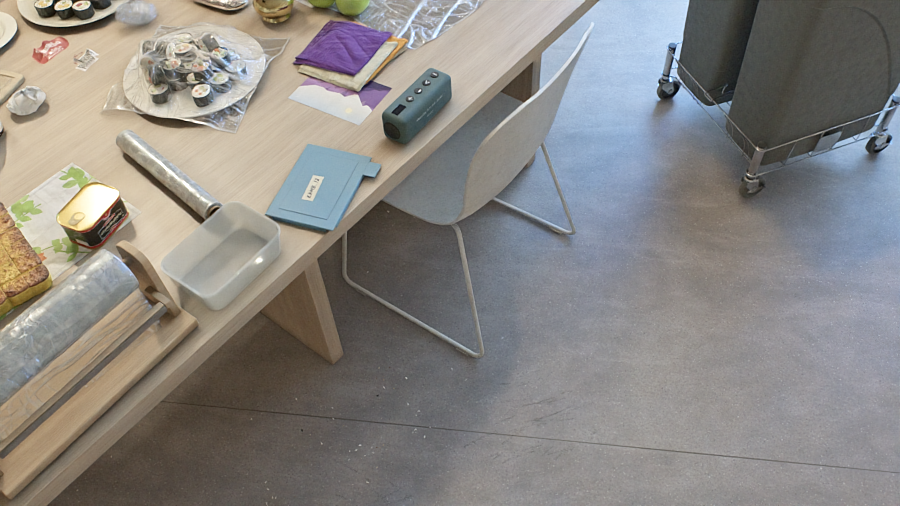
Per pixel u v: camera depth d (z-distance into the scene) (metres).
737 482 1.943
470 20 1.837
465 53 1.767
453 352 2.186
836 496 1.915
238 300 1.387
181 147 1.618
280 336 2.234
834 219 2.423
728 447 1.997
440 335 2.203
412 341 2.211
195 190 1.489
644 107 2.744
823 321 2.208
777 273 2.310
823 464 1.963
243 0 1.878
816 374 2.111
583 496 1.934
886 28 2.082
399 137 1.580
